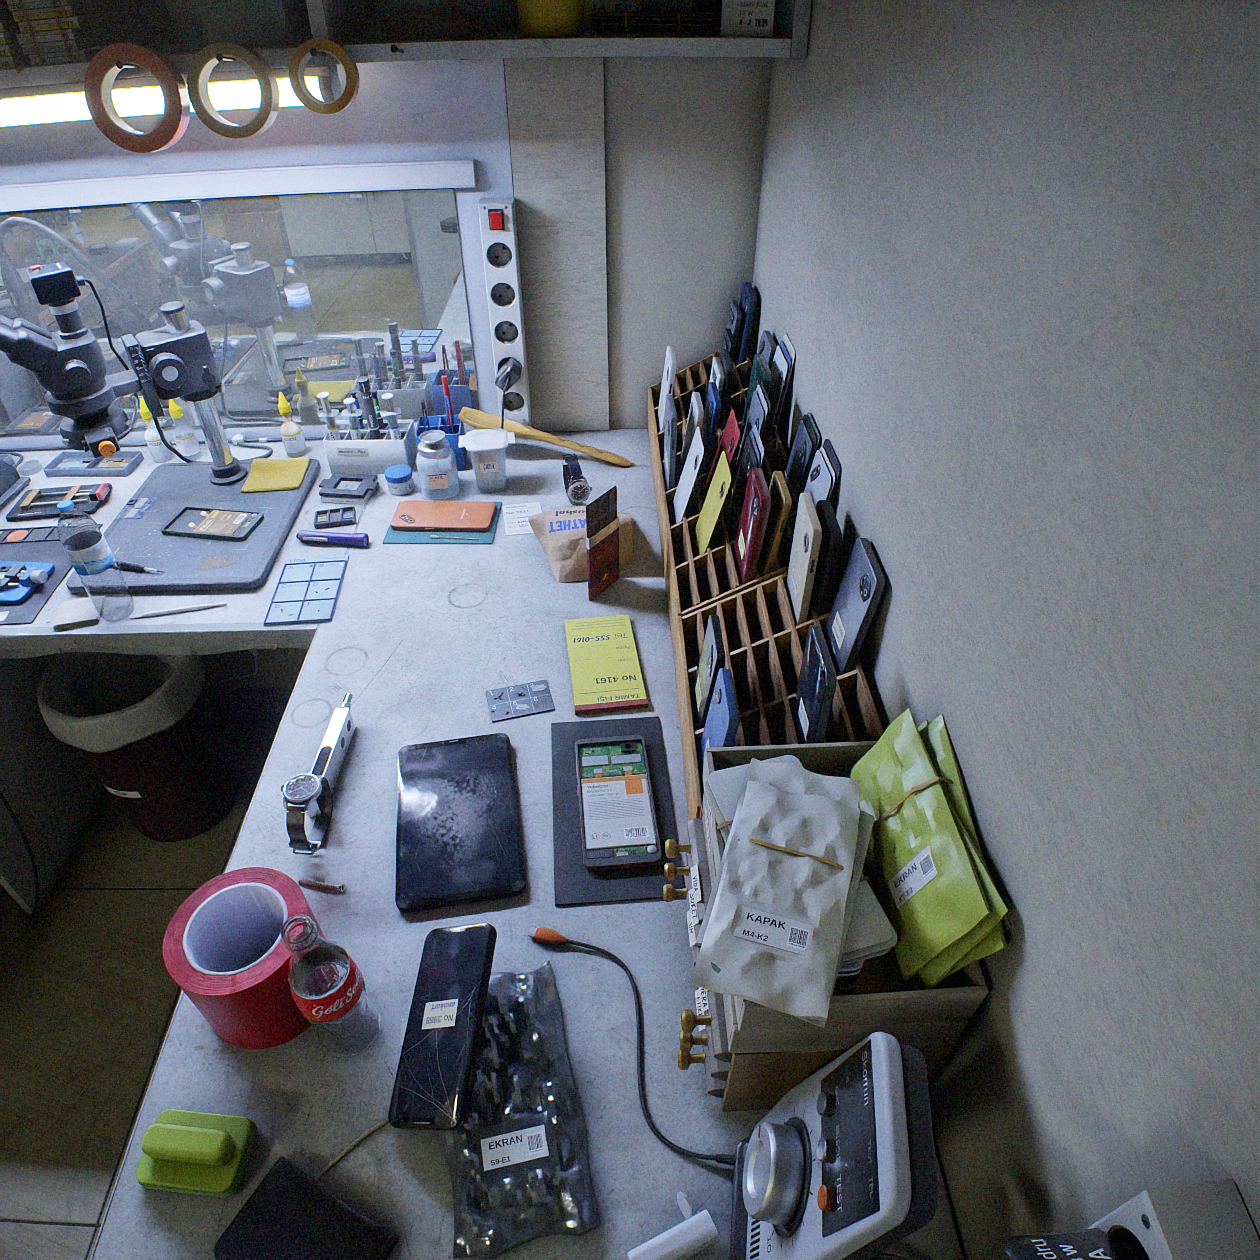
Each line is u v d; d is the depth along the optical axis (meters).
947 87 0.557
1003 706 0.511
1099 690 0.406
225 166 1.184
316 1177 0.592
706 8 0.999
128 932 1.545
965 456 0.557
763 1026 0.530
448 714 0.961
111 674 1.650
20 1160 1.231
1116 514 0.388
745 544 0.946
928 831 0.552
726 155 1.210
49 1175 1.217
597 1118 0.630
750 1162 0.532
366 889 0.785
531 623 1.086
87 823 1.738
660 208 1.258
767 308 1.222
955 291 0.563
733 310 1.310
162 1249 0.555
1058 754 0.446
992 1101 0.523
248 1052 0.666
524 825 0.843
